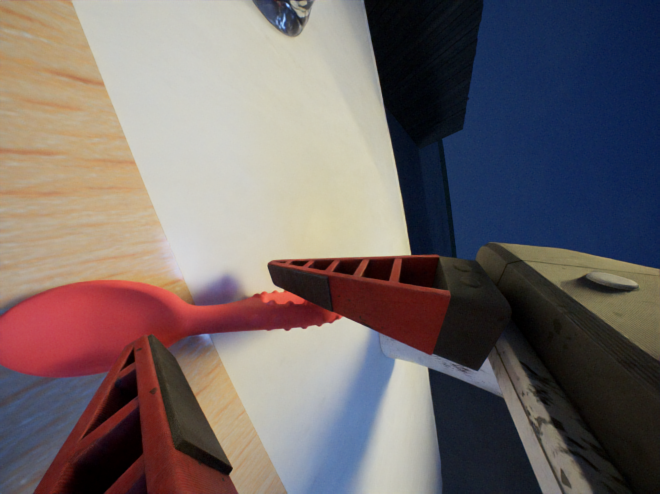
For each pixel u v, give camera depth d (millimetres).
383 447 200
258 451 83
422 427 359
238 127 92
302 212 127
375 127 273
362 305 53
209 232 78
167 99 68
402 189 3601
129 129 59
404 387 280
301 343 115
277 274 76
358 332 175
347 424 147
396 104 3359
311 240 132
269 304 65
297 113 131
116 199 55
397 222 319
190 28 77
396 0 1594
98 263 51
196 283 72
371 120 261
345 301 57
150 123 64
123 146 57
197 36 79
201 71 79
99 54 54
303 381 113
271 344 97
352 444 150
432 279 58
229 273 83
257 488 81
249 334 88
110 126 55
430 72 2678
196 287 72
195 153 75
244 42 99
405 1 1620
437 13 1799
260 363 91
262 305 64
